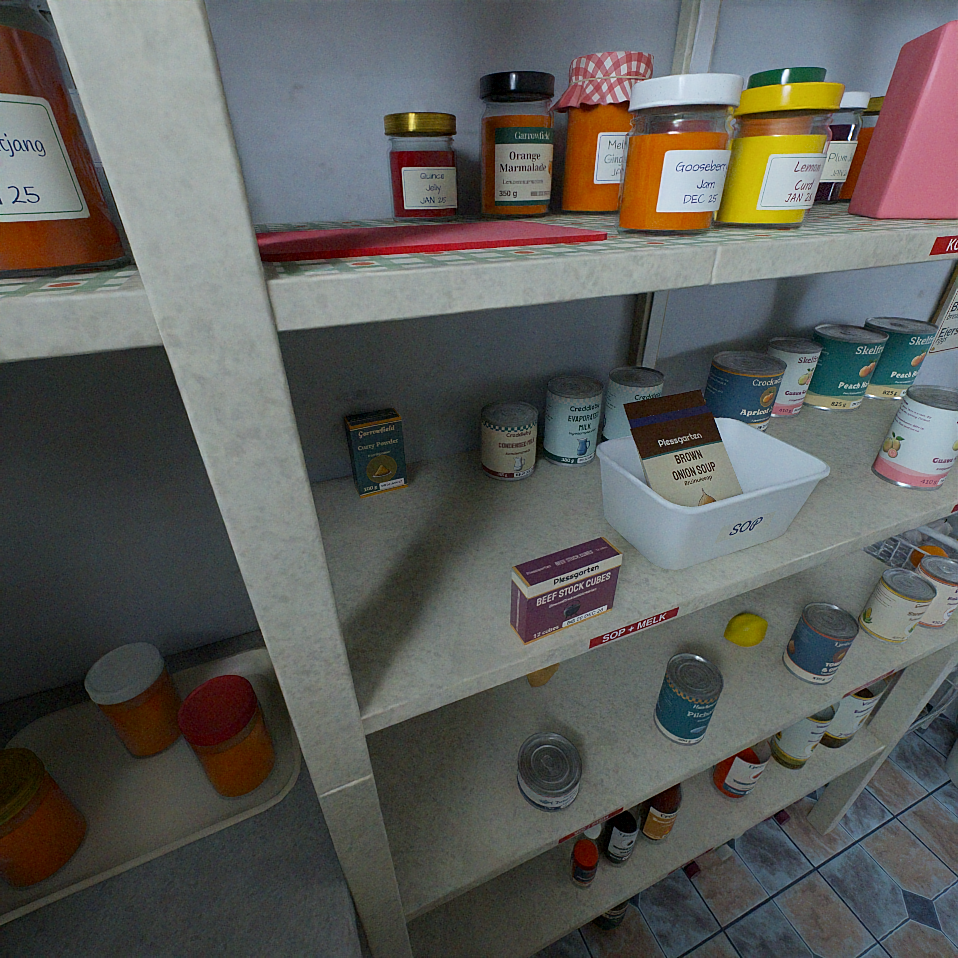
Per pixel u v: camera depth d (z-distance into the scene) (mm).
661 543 474
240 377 218
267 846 488
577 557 413
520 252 270
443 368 646
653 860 899
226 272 197
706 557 495
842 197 666
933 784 1385
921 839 1271
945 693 1425
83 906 449
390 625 439
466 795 658
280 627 292
